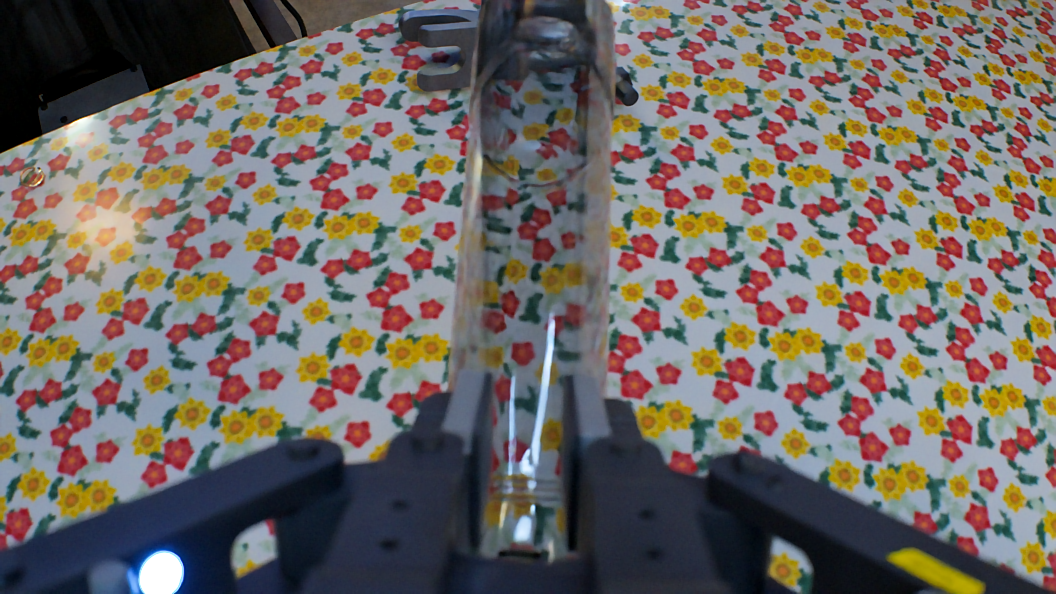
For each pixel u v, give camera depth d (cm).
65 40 91.0
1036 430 46.9
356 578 6.5
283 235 52.0
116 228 51.5
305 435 44.1
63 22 90.4
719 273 52.5
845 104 63.5
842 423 46.6
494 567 8.4
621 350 48.7
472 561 8.6
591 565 8.6
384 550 7.5
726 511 10.6
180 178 54.4
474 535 12.7
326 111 58.9
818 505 9.7
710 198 56.3
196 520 8.7
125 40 99.0
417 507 8.4
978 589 7.4
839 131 61.5
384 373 46.7
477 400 13.8
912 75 66.8
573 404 13.8
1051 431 46.9
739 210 55.8
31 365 45.1
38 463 41.5
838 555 8.8
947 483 44.6
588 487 10.2
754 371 48.4
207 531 8.8
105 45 96.6
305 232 52.3
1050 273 54.7
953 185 59.1
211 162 55.4
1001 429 46.9
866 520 9.2
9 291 48.0
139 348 46.4
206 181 54.4
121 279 49.2
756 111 62.0
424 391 46.2
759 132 60.6
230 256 50.8
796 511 9.5
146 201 53.0
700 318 50.4
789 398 47.4
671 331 49.7
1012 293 53.3
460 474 10.5
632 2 69.3
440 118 59.1
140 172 54.6
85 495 40.8
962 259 54.8
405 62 62.6
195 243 51.2
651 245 53.5
